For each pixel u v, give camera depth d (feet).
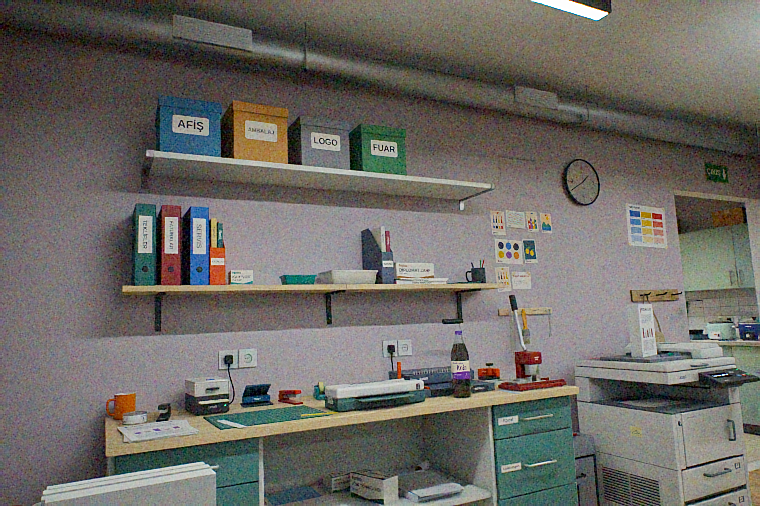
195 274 7.316
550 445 8.132
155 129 8.082
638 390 11.110
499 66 10.402
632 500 9.555
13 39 7.389
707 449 9.226
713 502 9.142
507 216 10.964
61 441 7.053
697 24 9.154
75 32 7.282
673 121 12.741
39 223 7.252
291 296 8.706
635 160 13.009
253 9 8.200
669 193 13.439
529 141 11.510
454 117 10.676
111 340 7.463
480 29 9.033
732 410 9.692
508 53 9.900
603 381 10.694
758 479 12.811
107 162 7.727
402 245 9.765
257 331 8.388
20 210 7.173
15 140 7.249
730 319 19.591
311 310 8.829
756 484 12.459
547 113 11.012
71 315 7.285
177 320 7.882
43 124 7.422
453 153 10.552
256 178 8.347
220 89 8.609
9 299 6.994
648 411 9.334
